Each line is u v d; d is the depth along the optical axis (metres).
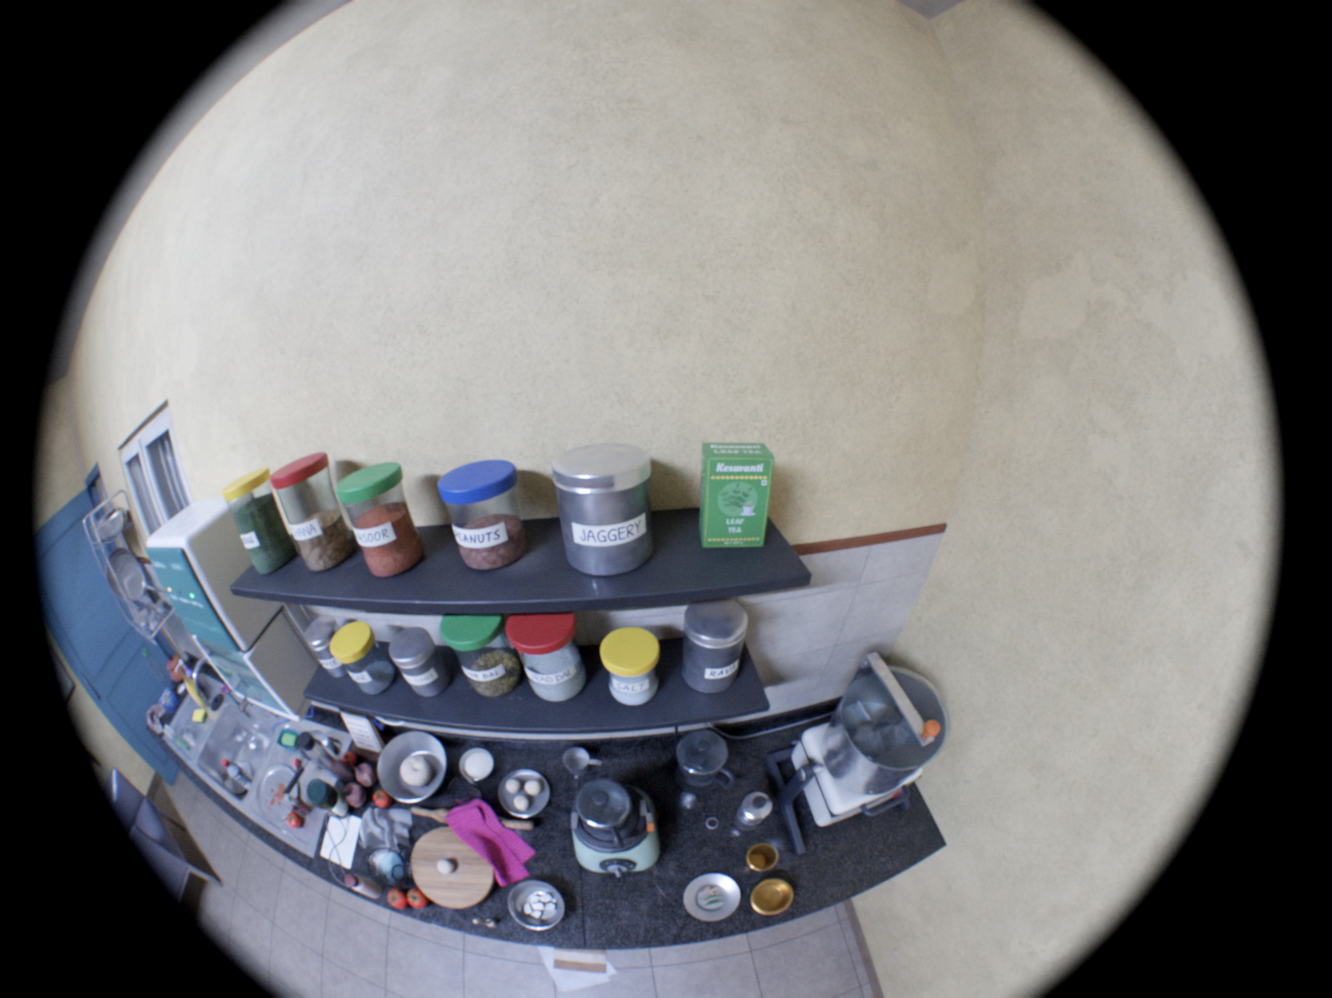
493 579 0.422
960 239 0.407
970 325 0.489
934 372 0.530
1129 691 0.157
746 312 0.465
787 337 0.486
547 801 0.717
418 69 0.184
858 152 0.341
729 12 0.190
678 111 0.311
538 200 0.360
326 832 0.423
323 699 0.468
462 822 0.591
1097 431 0.278
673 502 0.586
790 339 0.488
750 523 0.466
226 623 0.331
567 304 0.434
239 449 0.408
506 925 0.379
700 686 0.585
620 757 0.871
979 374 0.538
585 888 0.510
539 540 0.506
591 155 0.337
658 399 0.510
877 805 0.636
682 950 0.658
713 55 0.252
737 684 0.604
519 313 0.430
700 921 0.431
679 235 0.407
